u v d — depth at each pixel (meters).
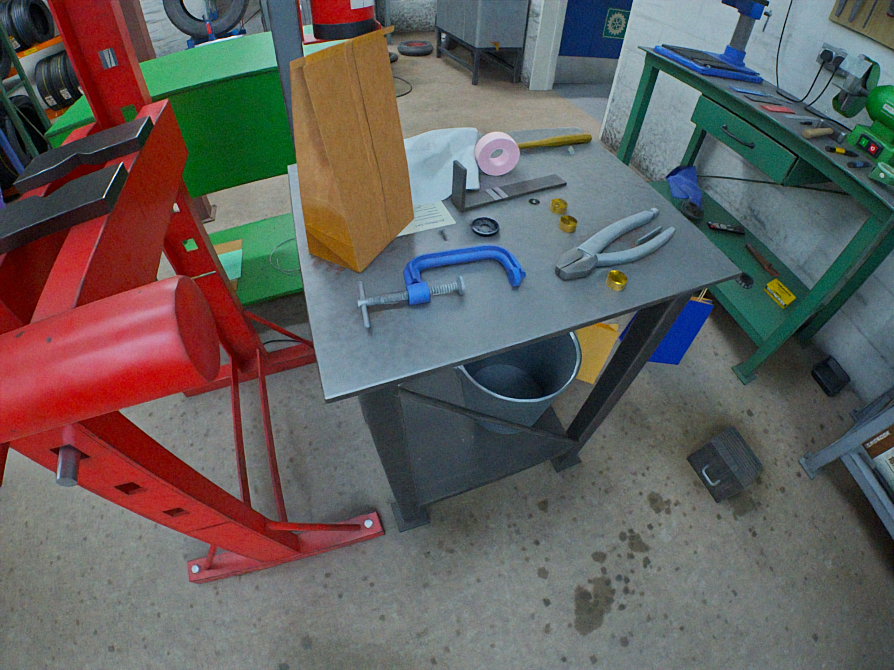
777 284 1.409
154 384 0.196
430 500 0.938
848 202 1.220
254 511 0.717
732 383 1.381
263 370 1.188
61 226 0.336
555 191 0.617
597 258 0.498
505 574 0.968
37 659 0.628
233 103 0.789
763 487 1.119
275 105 0.836
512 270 0.462
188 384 0.209
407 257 0.499
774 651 0.792
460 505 1.084
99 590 0.800
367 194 0.435
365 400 0.469
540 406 0.902
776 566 0.952
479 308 0.452
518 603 0.921
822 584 0.897
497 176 0.635
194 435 1.145
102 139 0.442
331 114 0.346
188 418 1.180
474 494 1.106
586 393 1.334
